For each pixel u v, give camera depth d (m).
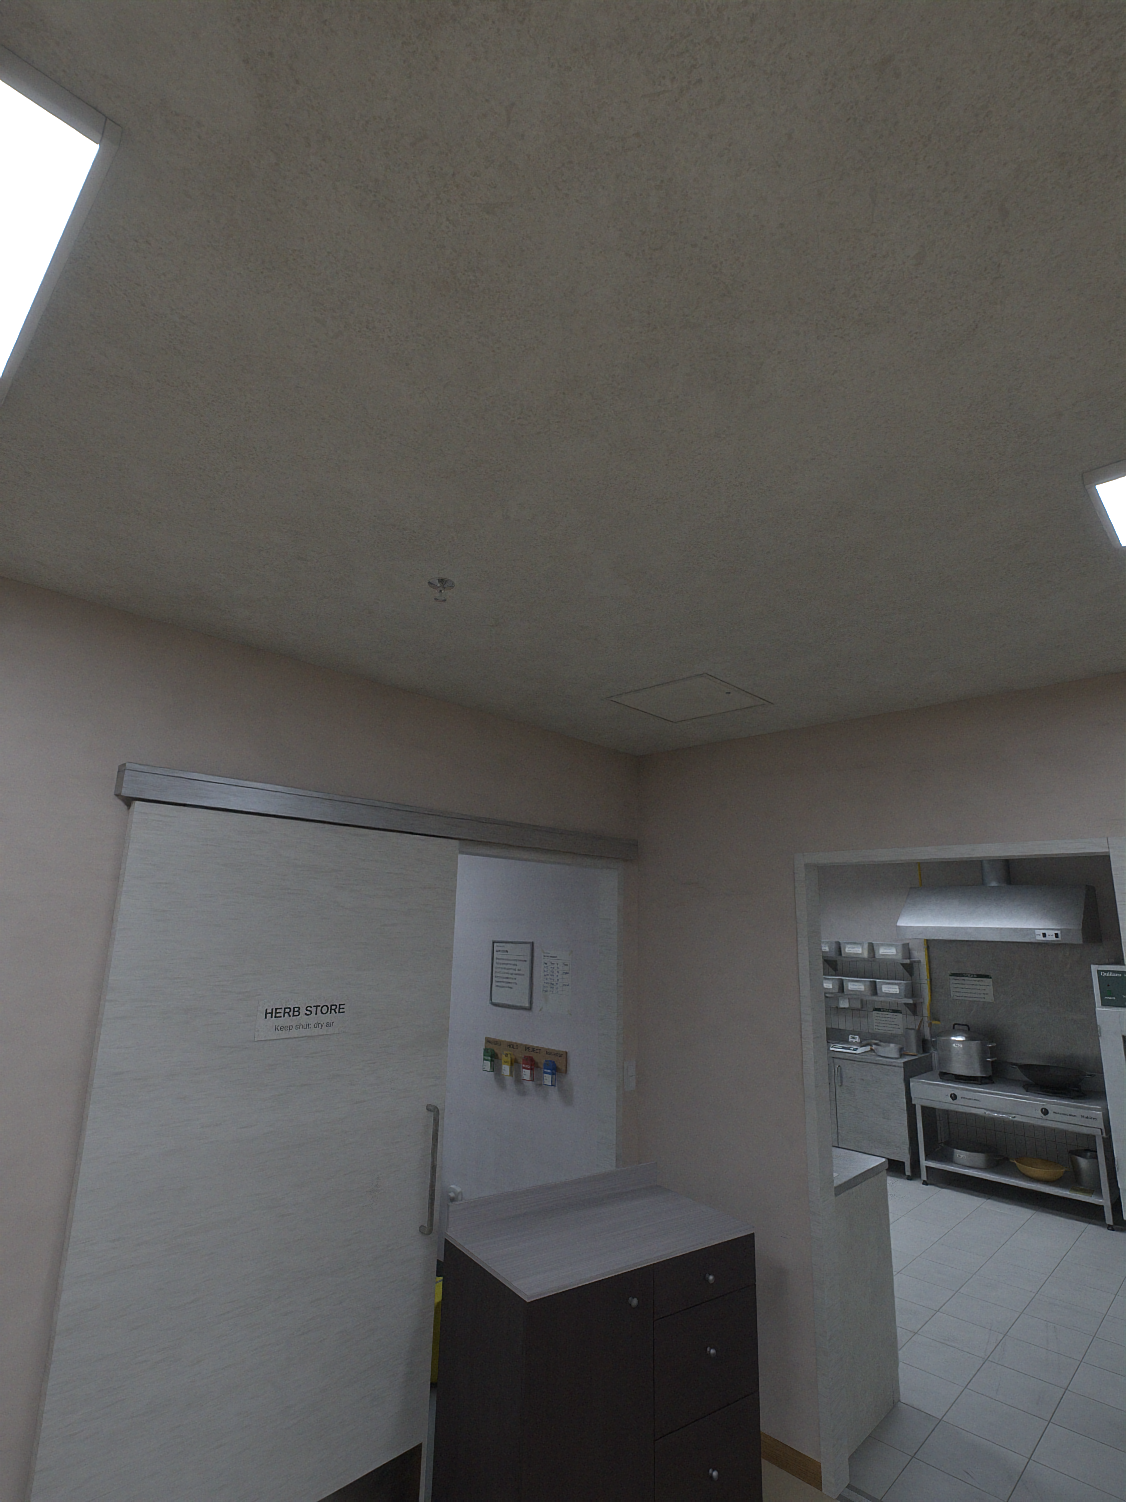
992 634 2.060
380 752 2.578
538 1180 3.601
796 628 2.052
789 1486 2.528
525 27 0.692
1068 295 0.966
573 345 1.070
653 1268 2.238
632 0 0.669
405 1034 2.441
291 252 0.931
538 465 1.351
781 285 0.961
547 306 1.003
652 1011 3.316
